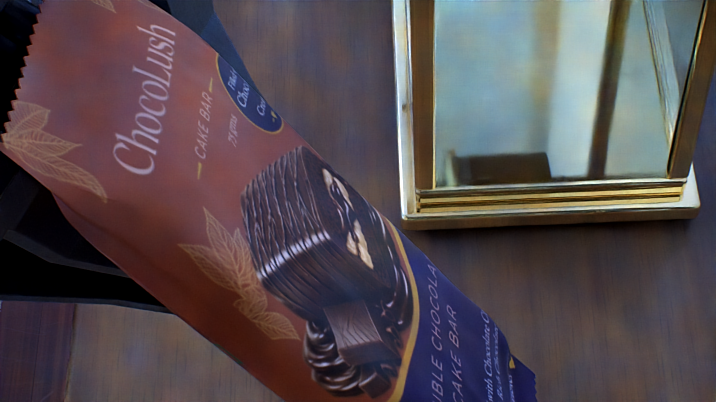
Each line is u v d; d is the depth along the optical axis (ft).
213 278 1.019
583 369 2.361
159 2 1.171
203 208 1.014
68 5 1.058
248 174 1.088
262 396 2.358
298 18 2.821
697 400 2.321
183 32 1.115
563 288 2.450
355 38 2.786
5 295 1.196
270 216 1.087
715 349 2.372
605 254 2.485
